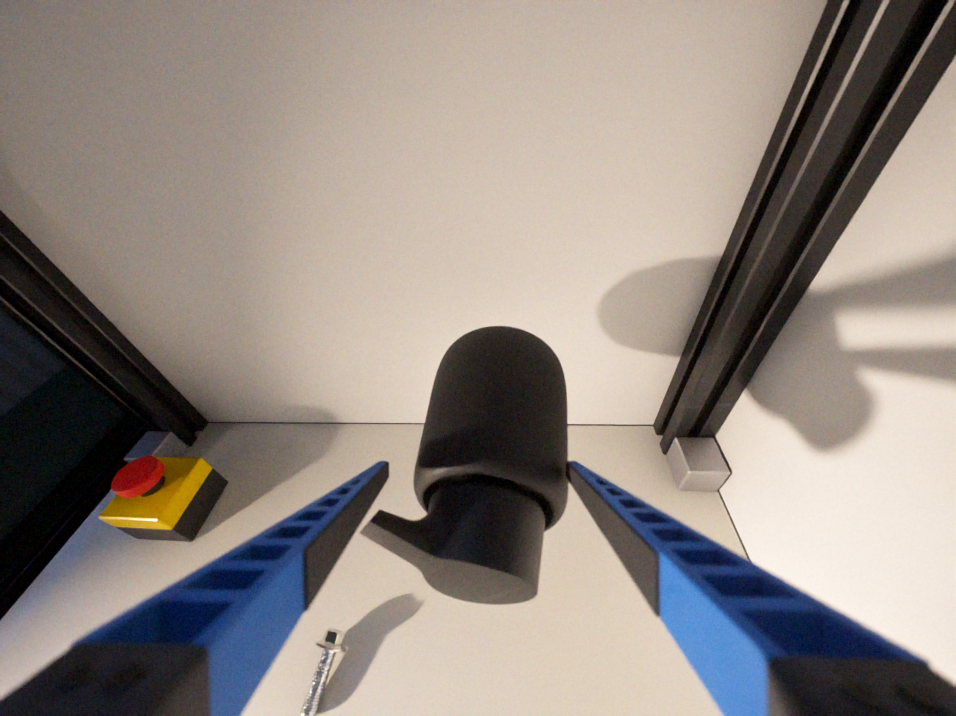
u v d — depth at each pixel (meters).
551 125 0.226
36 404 1.021
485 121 0.228
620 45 0.198
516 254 0.287
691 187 0.243
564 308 0.318
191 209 0.287
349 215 0.278
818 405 0.237
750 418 0.305
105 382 0.398
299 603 0.087
